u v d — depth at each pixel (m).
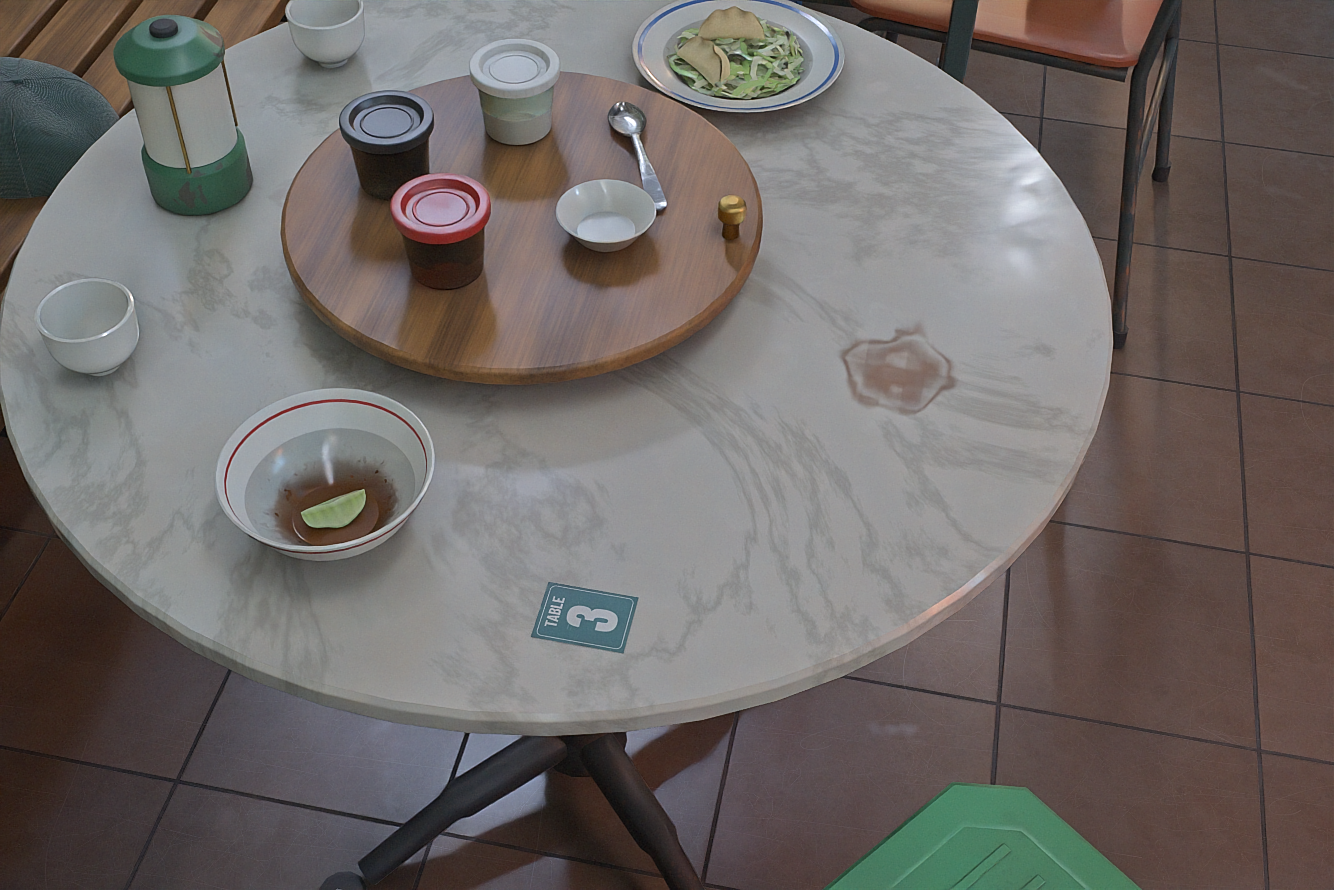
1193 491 2.097
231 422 1.118
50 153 1.735
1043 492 1.088
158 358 1.160
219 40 1.203
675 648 0.993
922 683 1.881
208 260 1.235
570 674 0.978
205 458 1.094
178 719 1.826
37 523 2.021
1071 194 2.524
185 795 1.759
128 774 1.776
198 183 1.246
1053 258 1.257
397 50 1.437
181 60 1.177
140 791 1.762
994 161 1.342
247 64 1.417
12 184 1.743
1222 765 1.812
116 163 1.316
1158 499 2.086
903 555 1.048
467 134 1.275
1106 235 2.456
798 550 1.049
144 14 2.012
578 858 1.717
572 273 1.162
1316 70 2.776
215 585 1.019
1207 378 2.244
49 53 1.948
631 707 0.963
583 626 1.002
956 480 1.094
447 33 1.458
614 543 1.050
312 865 1.705
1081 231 1.281
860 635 1.003
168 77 1.173
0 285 1.676
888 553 1.048
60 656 1.883
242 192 1.280
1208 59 2.793
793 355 1.175
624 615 1.009
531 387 1.147
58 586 1.953
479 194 1.126
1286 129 2.655
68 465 1.087
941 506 1.077
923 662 1.901
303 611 1.007
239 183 1.272
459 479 1.085
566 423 1.124
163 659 1.883
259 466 1.045
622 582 1.028
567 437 1.114
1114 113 2.676
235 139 1.261
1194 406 2.205
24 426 1.111
